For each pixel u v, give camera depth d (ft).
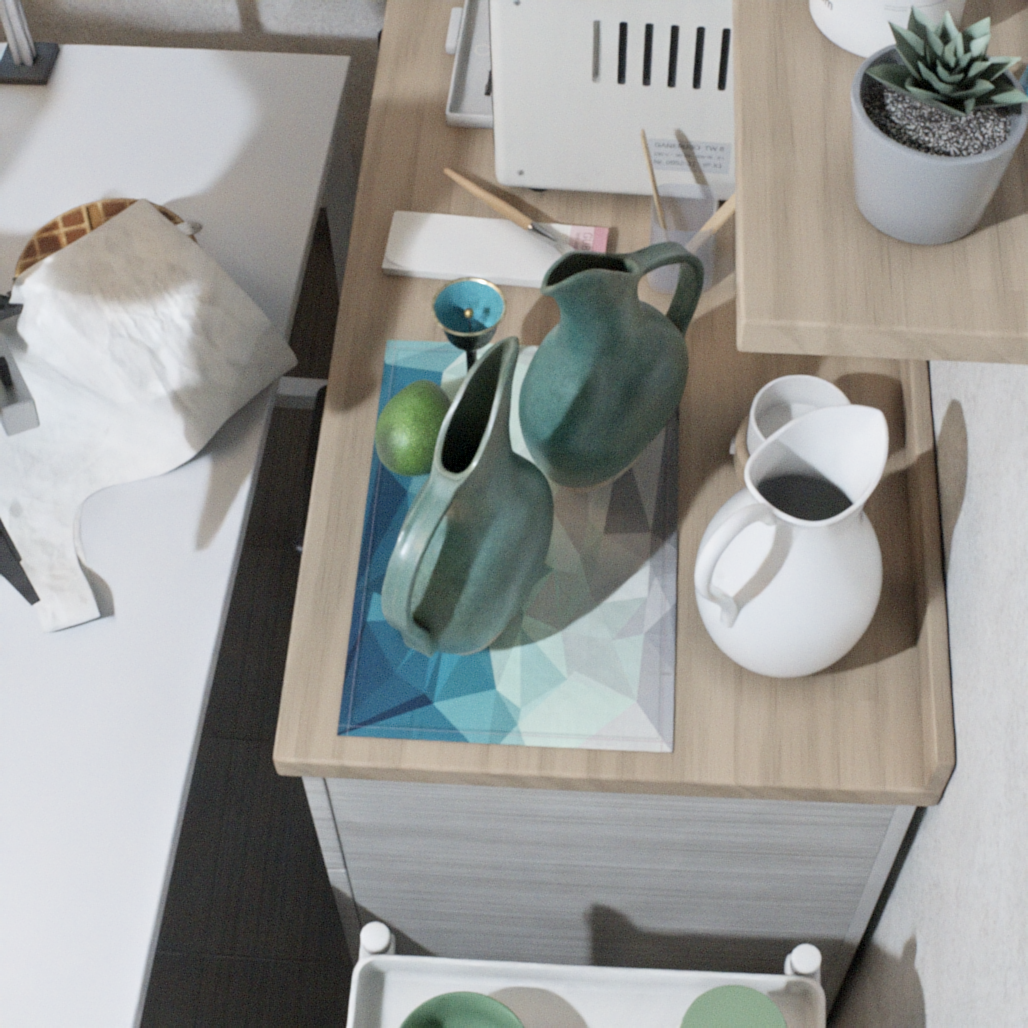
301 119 6.410
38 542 5.468
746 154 3.559
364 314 5.567
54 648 5.285
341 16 8.339
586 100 5.403
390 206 5.803
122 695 5.196
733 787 4.717
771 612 4.478
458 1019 4.575
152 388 5.477
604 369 4.719
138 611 5.345
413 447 5.042
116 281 5.485
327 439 5.319
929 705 4.657
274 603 8.392
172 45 8.550
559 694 4.845
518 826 5.110
